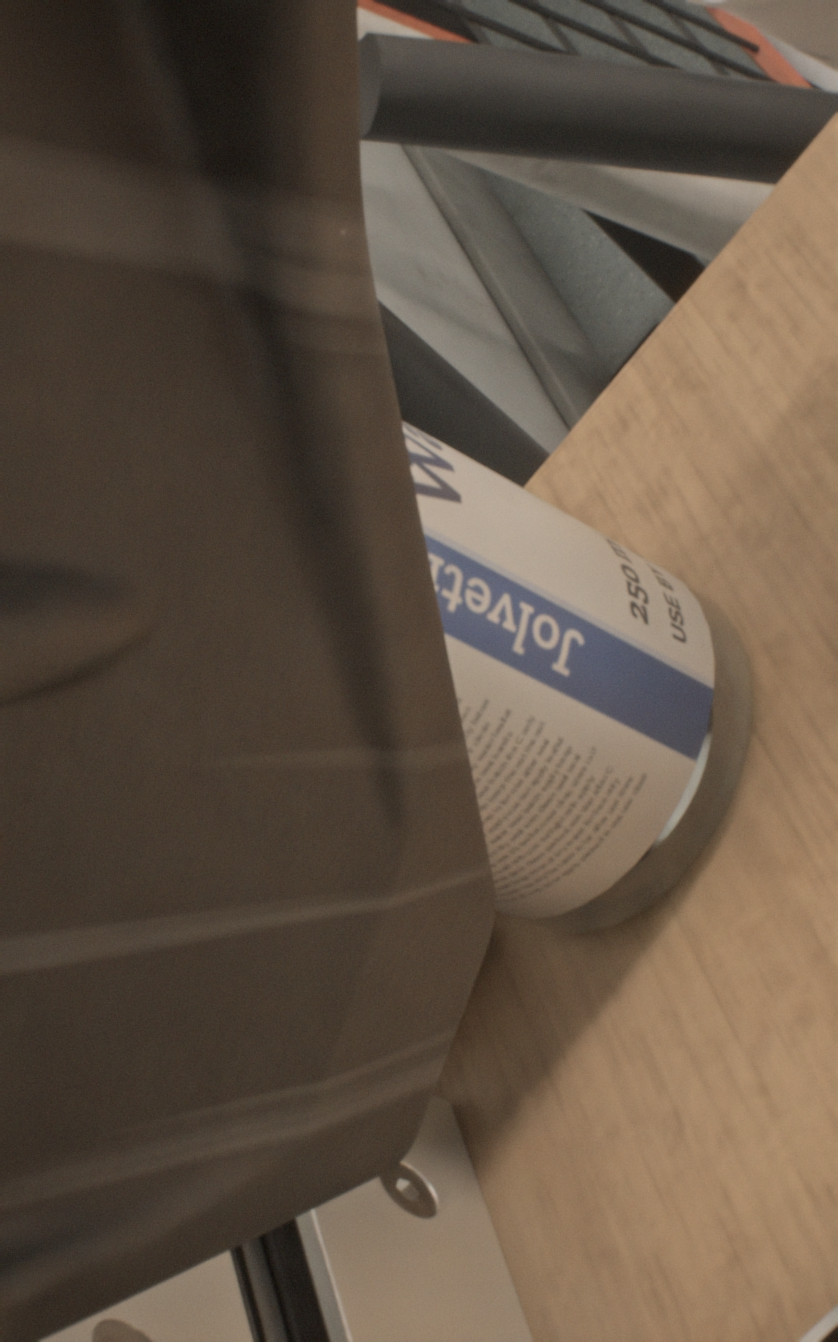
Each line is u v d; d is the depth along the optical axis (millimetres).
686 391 434
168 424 65
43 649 60
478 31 734
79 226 59
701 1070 368
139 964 74
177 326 63
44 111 56
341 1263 355
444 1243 377
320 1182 89
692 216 676
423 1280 366
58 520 63
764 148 599
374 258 1643
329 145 59
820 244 419
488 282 1774
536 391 1651
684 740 375
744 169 603
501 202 1981
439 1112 405
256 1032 81
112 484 64
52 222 58
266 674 73
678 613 382
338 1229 361
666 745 373
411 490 73
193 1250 82
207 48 56
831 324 409
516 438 640
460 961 92
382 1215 372
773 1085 355
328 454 68
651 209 672
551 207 1920
